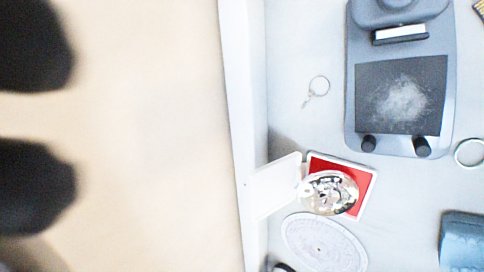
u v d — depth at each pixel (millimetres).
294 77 213
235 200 331
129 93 157
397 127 144
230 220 332
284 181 241
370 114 156
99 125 143
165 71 180
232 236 351
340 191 202
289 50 204
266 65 232
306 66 198
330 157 213
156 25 161
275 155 277
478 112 108
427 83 118
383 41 118
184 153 220
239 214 353
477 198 121
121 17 137
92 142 141
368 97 152
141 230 193
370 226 210
